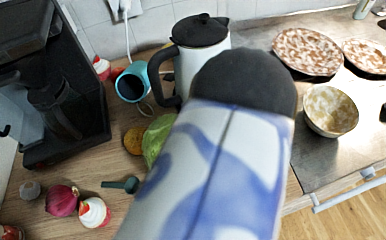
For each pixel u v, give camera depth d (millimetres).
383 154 443
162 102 488
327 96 517
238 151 76
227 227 58
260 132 85
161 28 695
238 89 113
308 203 924
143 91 577
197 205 62
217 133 82
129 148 500
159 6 629
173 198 65
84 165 512
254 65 114
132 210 70
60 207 394
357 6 735
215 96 118
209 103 102
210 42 384
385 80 569
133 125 566
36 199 467
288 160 93
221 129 83
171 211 61
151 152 367
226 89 114
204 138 81
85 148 516
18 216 445
